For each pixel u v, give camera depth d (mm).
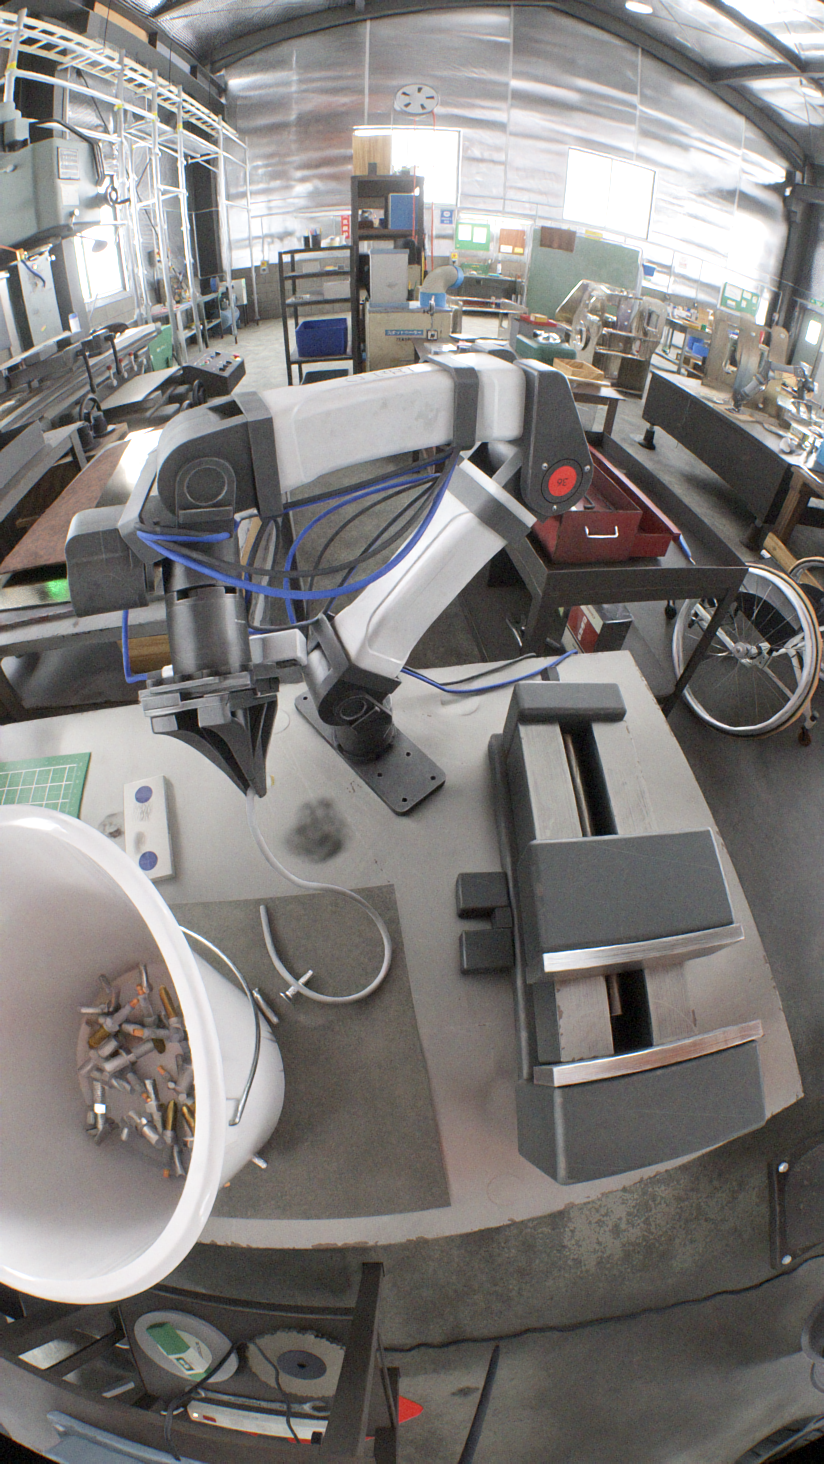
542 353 1718
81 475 872
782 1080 329
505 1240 724
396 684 470
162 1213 192
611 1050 295
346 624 445
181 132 2130
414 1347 503
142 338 2086
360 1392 204
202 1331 354
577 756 476
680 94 2873
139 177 3128
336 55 2795
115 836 493
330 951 434
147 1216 185
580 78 3107
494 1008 405
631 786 431
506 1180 304
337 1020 394
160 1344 290
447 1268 677
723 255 5966
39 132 1079
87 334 3073
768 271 6023
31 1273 74
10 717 947
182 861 482
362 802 532
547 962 290
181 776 544
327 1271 662
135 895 203
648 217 5675
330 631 447
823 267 4964
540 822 410
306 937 441
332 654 441
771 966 1116
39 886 272
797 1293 394
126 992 388
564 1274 643
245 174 4454
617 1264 641
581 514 1058
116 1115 311
